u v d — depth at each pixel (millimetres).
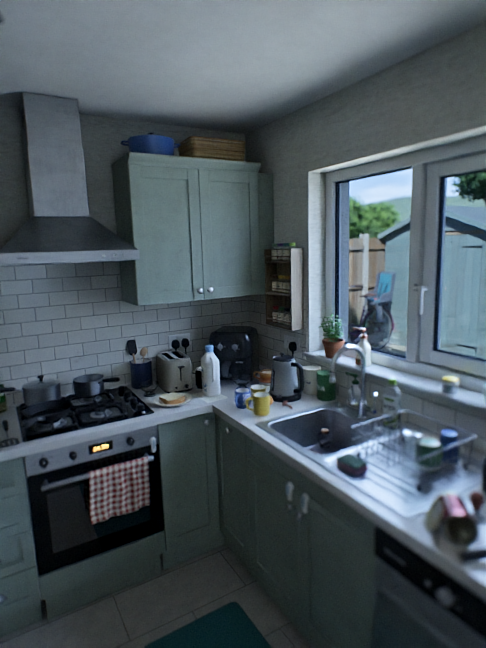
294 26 1471
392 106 1837
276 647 1882
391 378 1864
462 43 1553
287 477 1795
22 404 2290
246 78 1911
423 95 1707
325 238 2462
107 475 1992
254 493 2041
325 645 1678
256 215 2593
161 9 1343
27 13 1343
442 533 1209
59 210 2119
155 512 2213
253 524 2084
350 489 1439
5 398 2243
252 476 2040
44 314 2360
